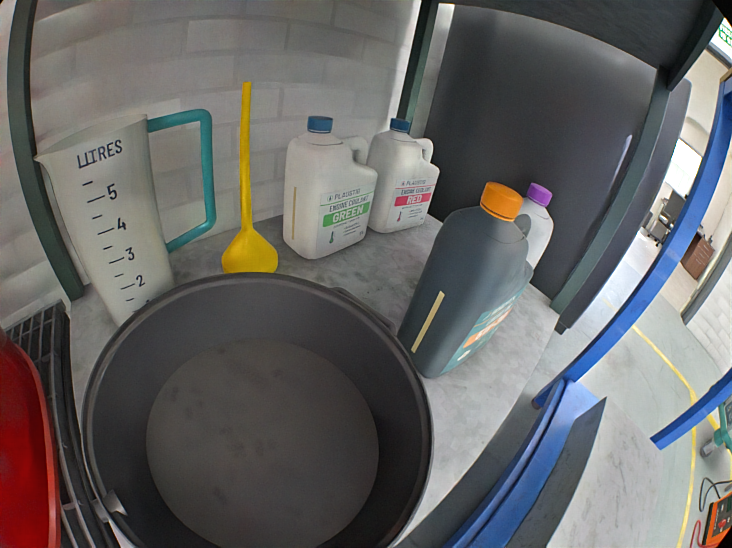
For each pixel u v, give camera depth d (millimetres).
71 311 363
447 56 702
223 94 479
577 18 264
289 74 546
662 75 197
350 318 374
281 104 590
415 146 614
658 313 1092
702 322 922
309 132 475
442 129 845
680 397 586
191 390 338
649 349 817
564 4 241
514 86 601
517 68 565
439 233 338
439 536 351
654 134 282
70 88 226
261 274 382
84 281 456
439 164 911
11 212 231
